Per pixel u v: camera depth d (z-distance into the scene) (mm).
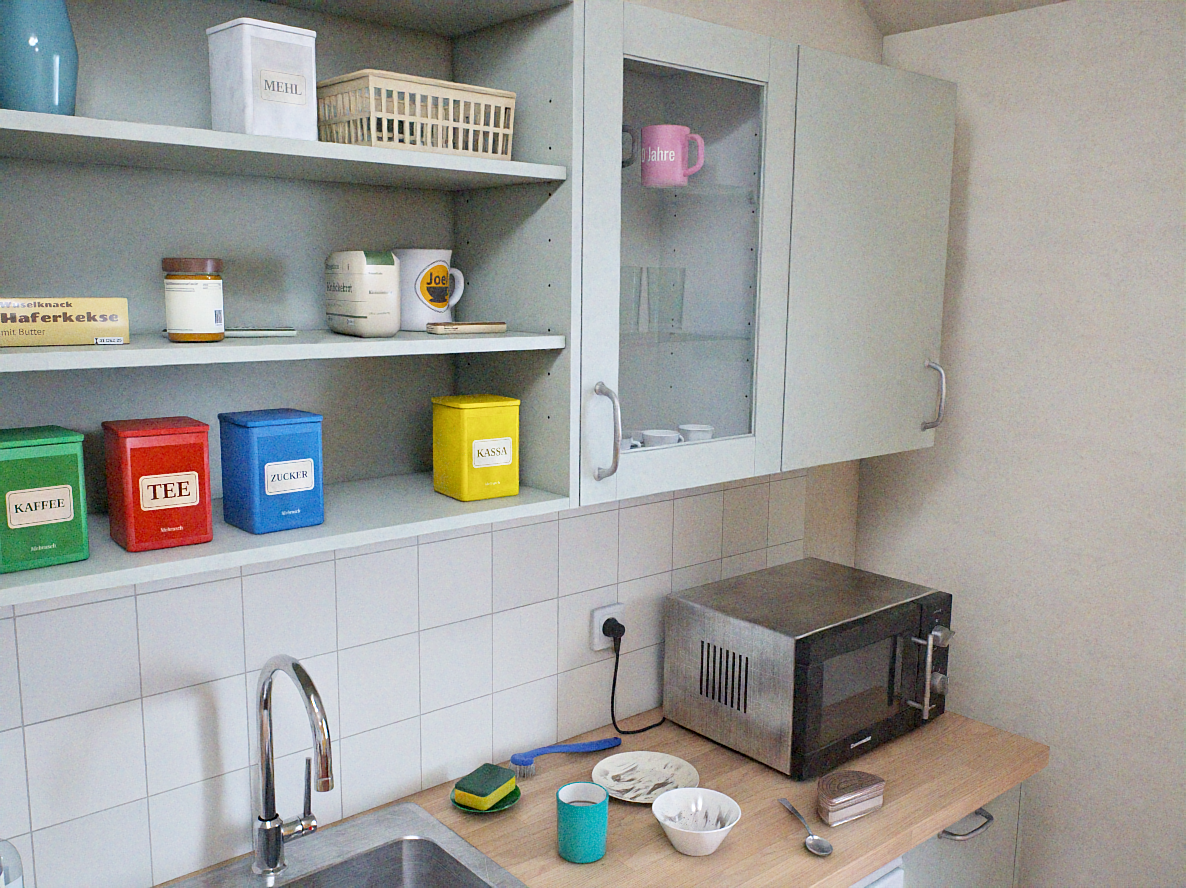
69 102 1140
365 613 1690
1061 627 2207
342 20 1510
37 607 1367
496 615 1867
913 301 2029
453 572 1793
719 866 1590
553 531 1929
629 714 2124
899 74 1905
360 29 1530
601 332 1516
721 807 1679
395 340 1322
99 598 1416
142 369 1391
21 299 1112
